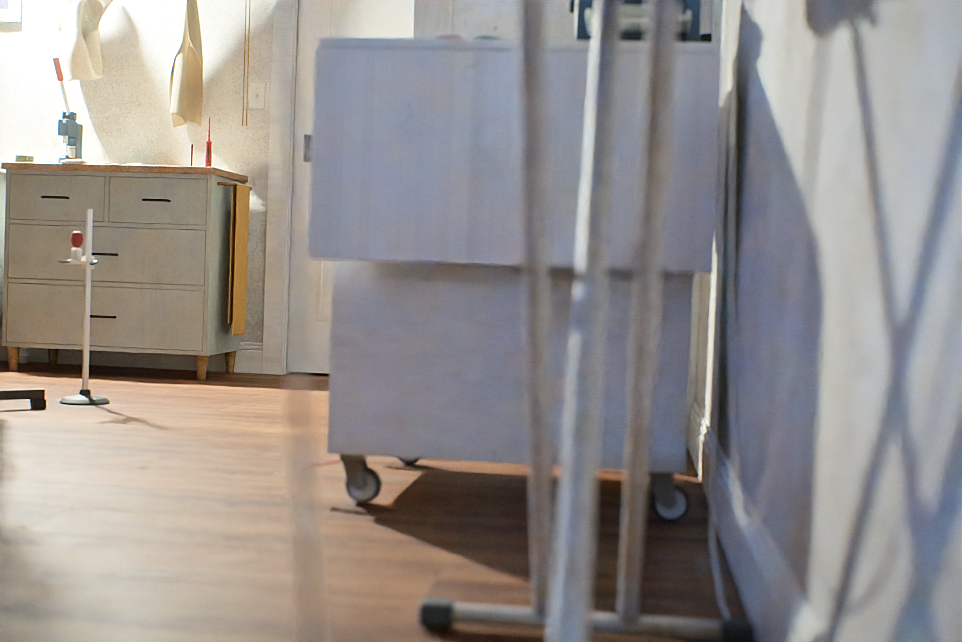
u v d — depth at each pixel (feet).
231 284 16.121
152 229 15.758
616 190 7.278
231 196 16.430
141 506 7.524
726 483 7.118
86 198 15.852
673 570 6.393
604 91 4.341
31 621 5.041
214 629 5.047
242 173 17.087
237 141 17.079
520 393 7.652
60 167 15.812
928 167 2.735
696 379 11.096
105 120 17.304
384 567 6.228
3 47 17.453
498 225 7.371
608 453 7.598
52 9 17.343
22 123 17.457
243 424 11.600
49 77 17.383
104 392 13.908
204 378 15.841
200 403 13.197
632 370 4.141
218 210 15.933
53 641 4.790
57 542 6.472
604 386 7.587
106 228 15.833
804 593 4.257
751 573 5.522
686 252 7.241
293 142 1.973
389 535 6.988
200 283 15.705
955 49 2.536
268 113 17.011
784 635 4.369
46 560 6.075
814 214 4.414
